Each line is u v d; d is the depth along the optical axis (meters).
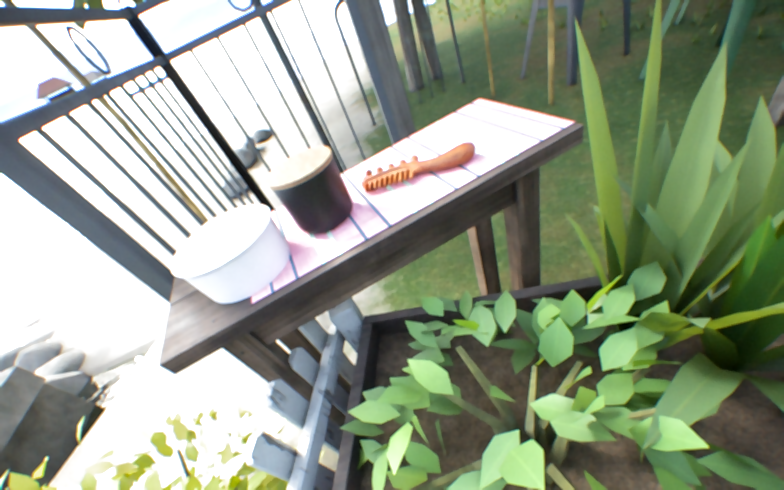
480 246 0.768
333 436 0.618
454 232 0.510
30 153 0.468
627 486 0.378
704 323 0.203
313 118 1.739
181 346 0.413
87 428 2.036
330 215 0.455
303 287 0.421
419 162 0.488
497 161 0.456
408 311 0.606
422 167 0.485
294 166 0.442
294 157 0.468
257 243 0.408
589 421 0.259
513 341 0.463
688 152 0.335
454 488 0.289
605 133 0.318
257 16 1.167
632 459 0.393
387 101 1.457
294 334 0.699
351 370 0.732
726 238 0.318
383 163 0.574
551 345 0.344
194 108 1.282
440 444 0.476
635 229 0.359
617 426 0.281
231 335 0.420
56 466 1.807
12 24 0.567
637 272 0.374
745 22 1.325
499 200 0.508
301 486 0.471
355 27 1.258
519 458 0.233
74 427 1.971
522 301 0.550
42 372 2.468
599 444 0.414
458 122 0.585
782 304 0.252
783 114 1.221
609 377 0.346
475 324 0.354
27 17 0.601
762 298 0.278
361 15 1.345
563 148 0.458
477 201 0.452
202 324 0.430
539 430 0.404
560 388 0.368
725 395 0.251
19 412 1.616
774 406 0.380
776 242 0.244
